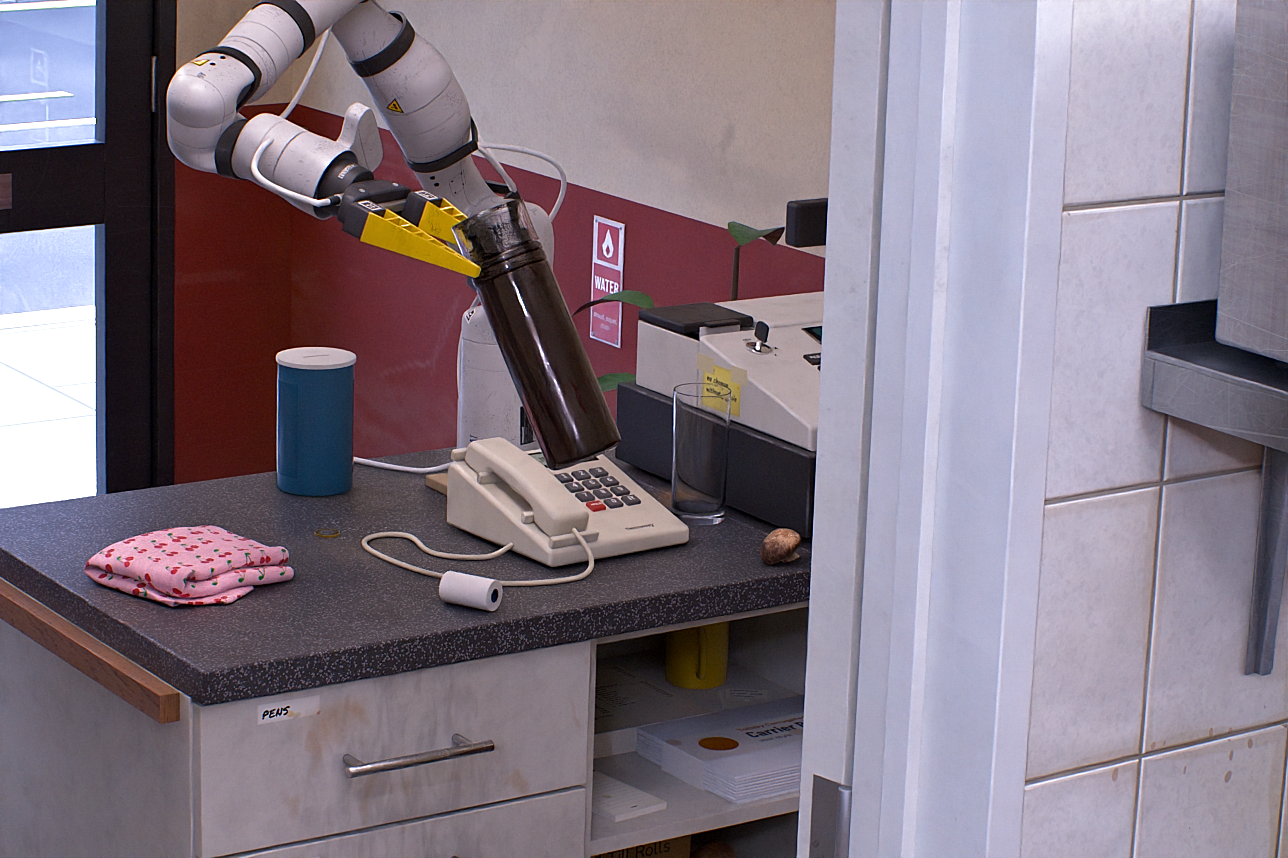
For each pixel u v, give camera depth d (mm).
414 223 3300
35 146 5926
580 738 3512
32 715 3583
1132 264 2279
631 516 3686
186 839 3296
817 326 3951
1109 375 2289
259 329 6235
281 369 3827
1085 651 2335
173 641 3306
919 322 2299
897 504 2361
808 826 2487
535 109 5488
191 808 3280
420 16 5757
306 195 3266
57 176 5949
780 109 4940
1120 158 2252
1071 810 2362
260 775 3295
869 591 2399
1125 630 2353
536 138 5495
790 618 4092
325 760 3336
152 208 6079
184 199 6085
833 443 2412
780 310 4002
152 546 3493
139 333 6115
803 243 4037
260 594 3469
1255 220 2219
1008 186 2224
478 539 3696
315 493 3841
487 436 3825
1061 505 2290
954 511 2309
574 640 3466
